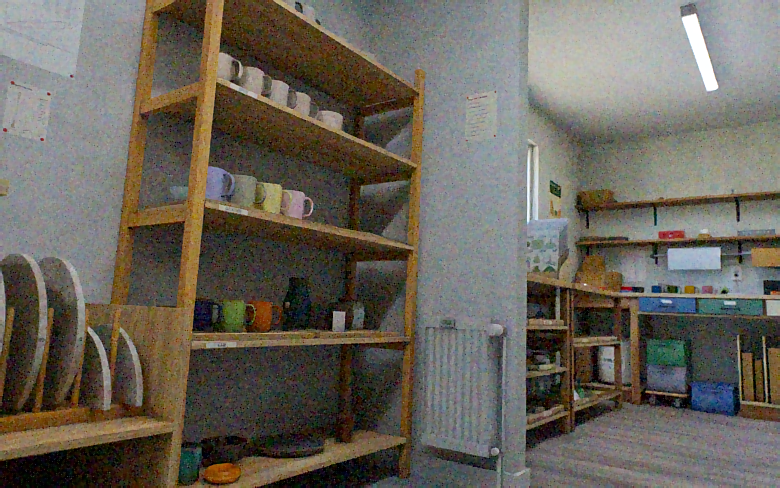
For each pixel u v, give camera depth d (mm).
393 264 2481
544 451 2747
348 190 2569
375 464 2368
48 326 1130
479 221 2256
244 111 1763
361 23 2712
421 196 2444
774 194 4435
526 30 2338
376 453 2373
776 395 3939
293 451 1824
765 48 3464
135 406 1211
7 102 1446
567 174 5213
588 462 2574
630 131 5094
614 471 2440
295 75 2281
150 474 1221
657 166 5172
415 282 2311
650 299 4427
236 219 1679
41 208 1502
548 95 4352
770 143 4669
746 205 4708
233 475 1552
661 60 3686
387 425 2378
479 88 2346
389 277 2484
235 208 1569
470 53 2399
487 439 2000
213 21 1538
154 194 1774
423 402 2178
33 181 1489
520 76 2257
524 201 2226
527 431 3207
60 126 1552
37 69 1510
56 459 1477
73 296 1148
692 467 2569
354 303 2276
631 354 4471
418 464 2246
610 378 4645
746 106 4393
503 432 2018
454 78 2430
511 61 2274
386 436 2214
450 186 2362
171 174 1827
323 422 2359
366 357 2496
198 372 1875
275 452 1825
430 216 2401
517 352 2096
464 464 2129
